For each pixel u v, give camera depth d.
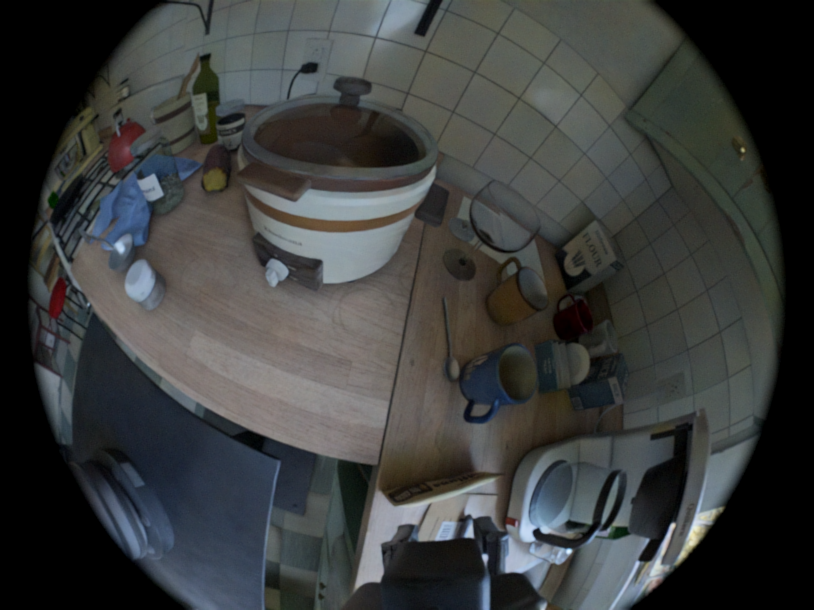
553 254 0.613
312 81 0.332
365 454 0.235
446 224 0.470
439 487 0.204
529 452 0.292
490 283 0.438
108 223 0.149
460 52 0.256
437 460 0.257
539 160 0.425
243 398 0.210
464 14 0.174
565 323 0.424
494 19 0.168
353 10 0.178
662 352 0.283
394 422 0.266
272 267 0.233
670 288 0.292
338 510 0.449
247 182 0.133
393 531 0.188
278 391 0.233
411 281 0.372
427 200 0.261
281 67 0.284
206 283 0.245
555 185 0.468
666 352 0.270
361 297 0.329
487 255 0.474
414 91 0.353
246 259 0.286
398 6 0.173
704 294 0.175
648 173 0.293
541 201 0.525
